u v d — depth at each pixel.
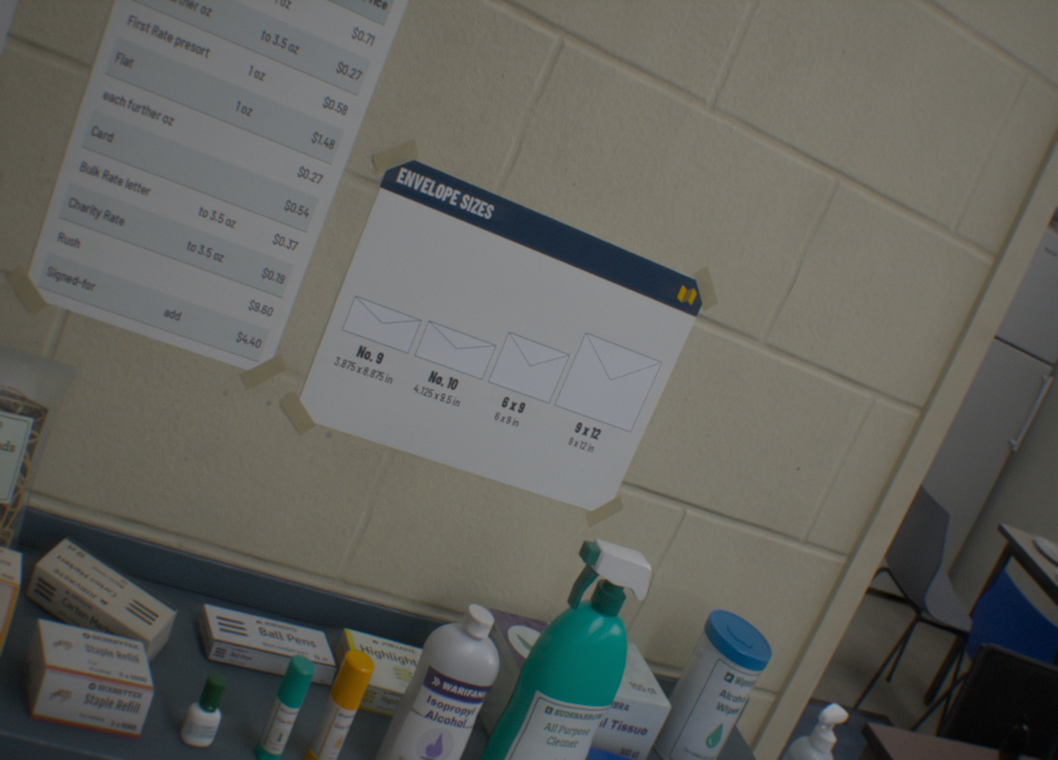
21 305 1.462
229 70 1.441
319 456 1.653
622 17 1.565
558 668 1.541
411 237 1.583
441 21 1.498
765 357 1.813
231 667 1.569
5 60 1.359
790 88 1.672
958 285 1.877
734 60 1.632
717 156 1.675
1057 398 6.692
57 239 1.447
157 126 1.438
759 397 1.835
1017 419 6.656
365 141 1.522
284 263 1.544
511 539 1.790
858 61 1.689
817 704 5.516
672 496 1.850
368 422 1.656
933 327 1.890
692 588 1.924
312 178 1.517
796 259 1.770
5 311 1.458
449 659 1.490
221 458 1.611
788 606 1.999
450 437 1.701
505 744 1.573
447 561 1.771
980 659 4.042
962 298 1.888
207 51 1.426
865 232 1.790
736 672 1.810
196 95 1.439
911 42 1.703
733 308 1.767
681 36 1.598
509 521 1.778
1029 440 6.788
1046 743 4.205
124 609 1.486
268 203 1.511
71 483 1.559
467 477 1.732
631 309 1.716
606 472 1.798
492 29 1.521
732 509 1.893
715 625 1.826
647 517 1.849
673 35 1.594
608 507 1.820
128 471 1.578
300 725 1.546
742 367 1.807
